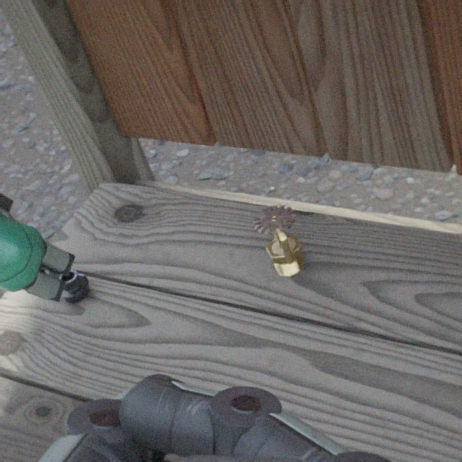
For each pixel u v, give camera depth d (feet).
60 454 0.758
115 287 3.113
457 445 2.384
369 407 2.530
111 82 3.378
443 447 2.389
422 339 2.651
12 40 8.450
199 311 2.939
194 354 2.819
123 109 3.444
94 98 3.426
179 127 3.369
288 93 3.027
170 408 0.766
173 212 3.310
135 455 0.791
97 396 2.806
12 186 6.864
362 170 6.015
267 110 3.118
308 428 0.738
